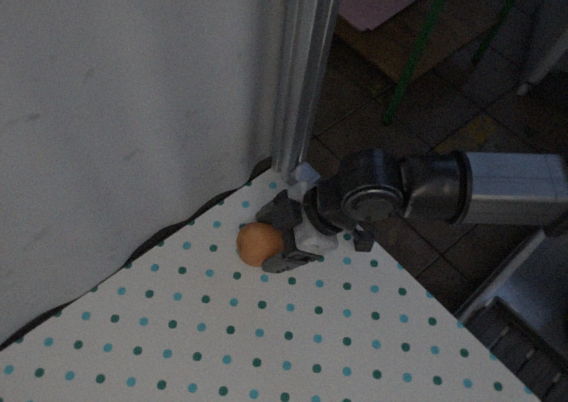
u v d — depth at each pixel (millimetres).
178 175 629
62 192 489
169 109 517
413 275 1464
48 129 418
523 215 551
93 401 611
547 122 1775
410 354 653
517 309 1098
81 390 617
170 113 523
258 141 739
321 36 530
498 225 1558
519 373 1072
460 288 1448
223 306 677
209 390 622
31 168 436
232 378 630
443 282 1456
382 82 1844
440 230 1541
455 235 1534
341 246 728
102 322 660
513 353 1093
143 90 473
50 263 568
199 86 530
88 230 571
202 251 716
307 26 500
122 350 643
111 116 476
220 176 721
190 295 683
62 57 384
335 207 571
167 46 448
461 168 534
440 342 662
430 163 537
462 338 666
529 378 1067
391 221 1552
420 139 1720
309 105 631
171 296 681
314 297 688
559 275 1206
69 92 414
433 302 690
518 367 1093
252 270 704
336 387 629
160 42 437
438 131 1737
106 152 508
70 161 468
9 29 332
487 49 1950
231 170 719
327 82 1834
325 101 1787
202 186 707
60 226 529
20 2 328
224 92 564
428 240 1523
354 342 659
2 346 1322
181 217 727
